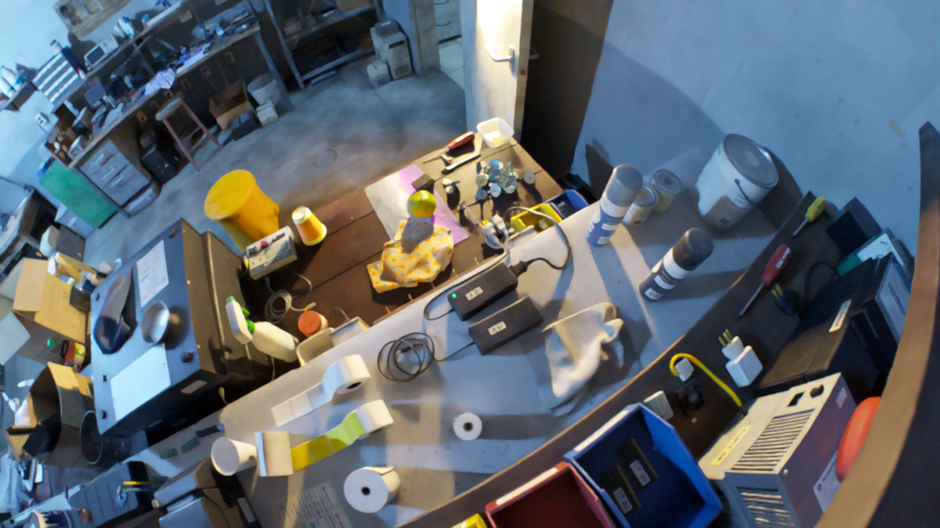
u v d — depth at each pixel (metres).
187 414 0.663
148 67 1.670
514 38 0.923
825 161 0.479
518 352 0.609
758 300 0.424
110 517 0.372
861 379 0.215
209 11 1.838
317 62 2.586
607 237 0.655
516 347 0.614
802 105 0.474
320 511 0.486
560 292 0.657
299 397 0.583
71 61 1.160
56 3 0.825
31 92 1.073
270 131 2.446
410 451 0.538
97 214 2.039
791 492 0.167
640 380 0.391
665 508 0.311
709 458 0.312
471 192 1.005
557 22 1.050
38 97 1.151
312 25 2.285
